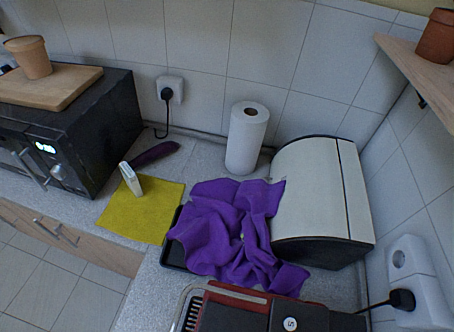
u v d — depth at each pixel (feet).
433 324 0.961
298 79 2.060
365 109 2.092
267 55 1.962
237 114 2.026
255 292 1.083
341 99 2.090
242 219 1.958
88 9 1.934
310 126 2.418
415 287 1.115
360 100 2.040
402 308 1.096
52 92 1.726
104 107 1.927
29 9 2.039
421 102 1.538
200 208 2.078
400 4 1.413
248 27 1.813
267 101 2.323
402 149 1.725
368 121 2.179
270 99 2.297
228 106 2.484
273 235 1.775
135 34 2.060
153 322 1.502
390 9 1.433
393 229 1.616
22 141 1.588
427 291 1.062
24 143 1.604
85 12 1.962
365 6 1.465
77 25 2.082
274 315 0.987
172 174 2.454
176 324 0.892
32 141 1.539
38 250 4.306
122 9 1.887
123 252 2.413
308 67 1.948
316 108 2.238
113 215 2.044
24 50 1.635
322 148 2.110
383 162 1.982
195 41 2.009
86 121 1.735
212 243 1.853
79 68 2.036
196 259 1.738
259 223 1.818
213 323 0.935
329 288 1.774
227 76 2.215
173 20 1.893
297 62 1.941
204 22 1.857
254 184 2.252
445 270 1.083
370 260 1.803
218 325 0.931
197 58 2.137
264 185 2.231
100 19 1.995
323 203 1.695
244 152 2.237
